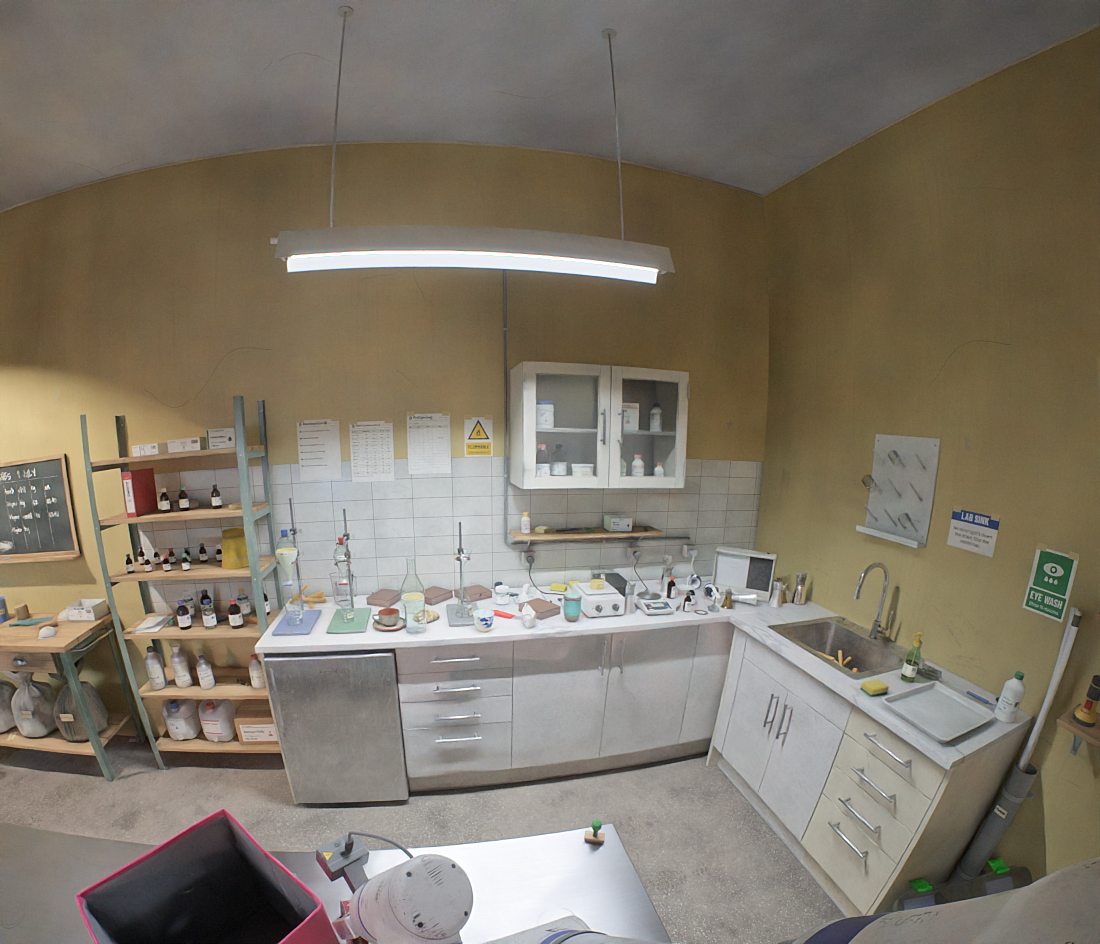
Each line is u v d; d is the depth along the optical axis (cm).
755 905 142.5
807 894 141.8
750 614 206.3
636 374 197.6
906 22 65.7
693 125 158.0
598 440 203.6
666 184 204.0
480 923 74.1
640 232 210.2
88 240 169.3
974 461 124.7
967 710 111.4
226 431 187.5
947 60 72.4
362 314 204.6
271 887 64.7
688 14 93.2
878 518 173.6
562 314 217.3
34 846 73.9
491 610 213.4
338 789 201.3
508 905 78.1
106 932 46.5
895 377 156.0
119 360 190.2
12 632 185.6
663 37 106.6
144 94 113.2
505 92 147.3
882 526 171.7
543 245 124.4
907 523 158.0
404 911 41.8
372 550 235.2
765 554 225.7
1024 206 79.8
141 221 172.7
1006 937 6.2
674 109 148.7
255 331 198.9
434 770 209.8
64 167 139.8
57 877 68.2
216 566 206.9
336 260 126.8
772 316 227.7
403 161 186.0
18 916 56.1
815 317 196.0
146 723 208.4
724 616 206.0
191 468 210.7
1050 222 73.2
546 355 221.8
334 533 230.2
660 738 224.5
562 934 40.7
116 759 218.8
